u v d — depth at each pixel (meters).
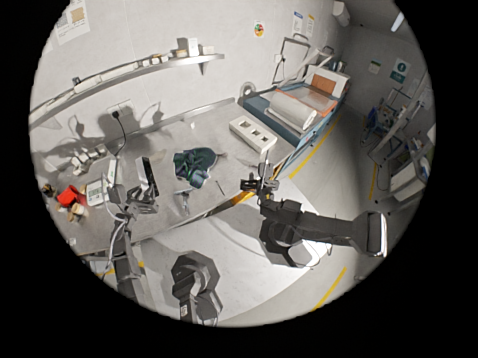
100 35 0.297
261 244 0.363
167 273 0.232
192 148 0.660
